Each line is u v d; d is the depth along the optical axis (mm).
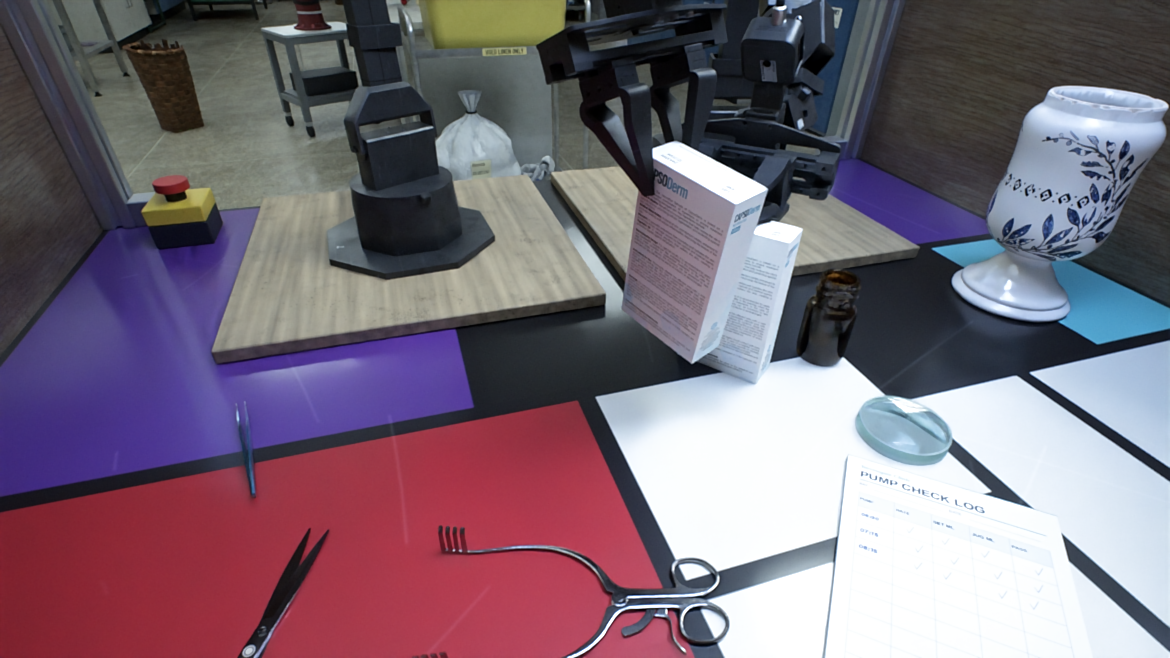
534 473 471
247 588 386
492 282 687
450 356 596
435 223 714
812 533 430
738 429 517
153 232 761
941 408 545
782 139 526
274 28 3471
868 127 1107
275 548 411
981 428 524
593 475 471
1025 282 670
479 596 385
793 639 365
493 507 443
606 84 386
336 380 562
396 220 692
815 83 600
